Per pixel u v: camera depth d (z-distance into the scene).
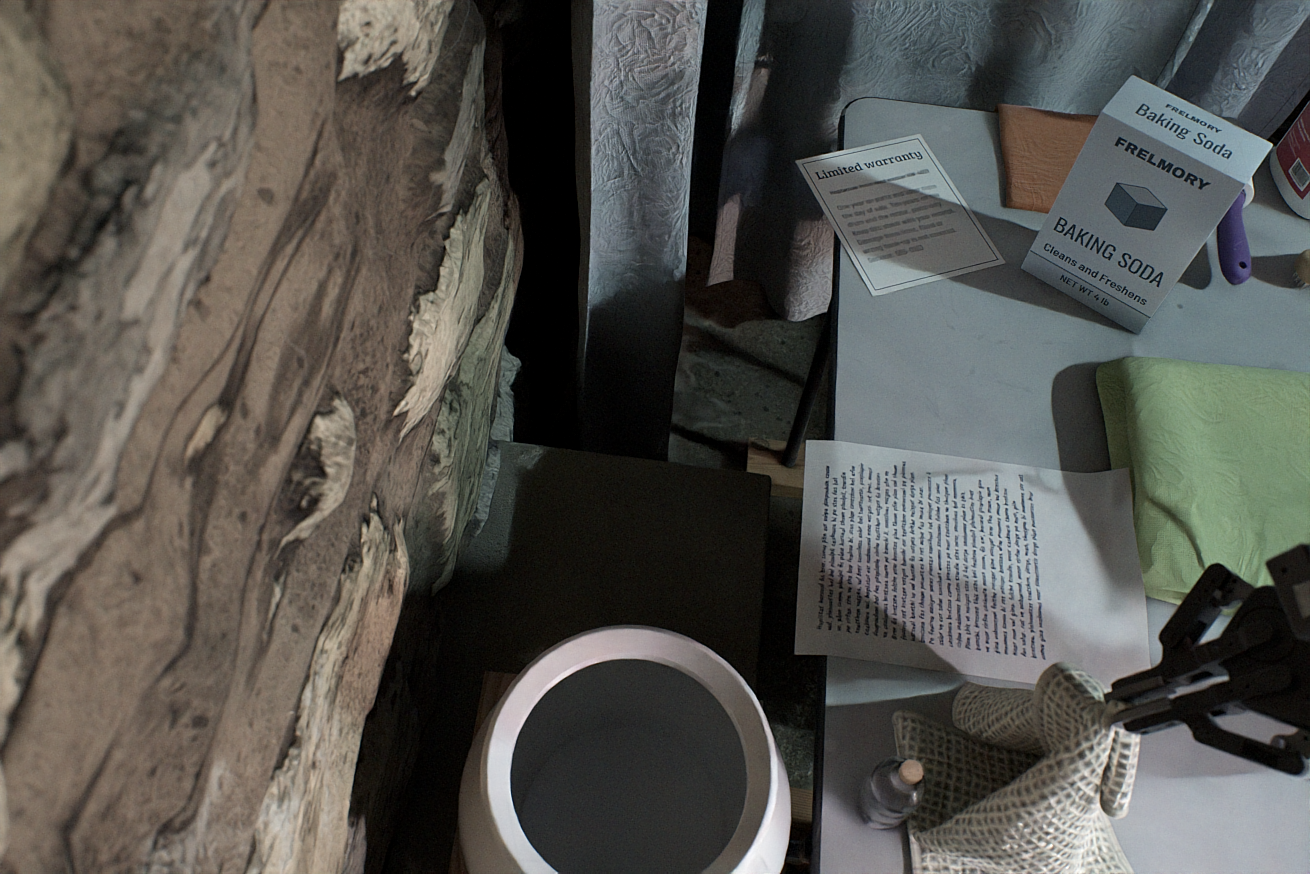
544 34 1.113
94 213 0.349
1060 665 0.711
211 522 0.493
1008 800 0.716
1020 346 1.069
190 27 0.389
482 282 0.945
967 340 1.070
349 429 0.610
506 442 1.190
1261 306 1.114
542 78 1.221
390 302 0.703
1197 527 0.931
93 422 0.356
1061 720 0.705
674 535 1.139
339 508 0.654
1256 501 0.967
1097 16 1.364
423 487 0.912
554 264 1.512
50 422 0.332
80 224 0.344
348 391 0.659
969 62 1.469
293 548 0.600
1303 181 1.161
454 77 0.758
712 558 1.127
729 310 2.046
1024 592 0.926
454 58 0.757
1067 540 0.955
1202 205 0.945
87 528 0.374
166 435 0.441
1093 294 1.085
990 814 0.731
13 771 0.355
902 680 0.879
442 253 0.824
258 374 0.525
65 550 0.369
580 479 1.169
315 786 0.659
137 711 0.433
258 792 0.577
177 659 0.450
